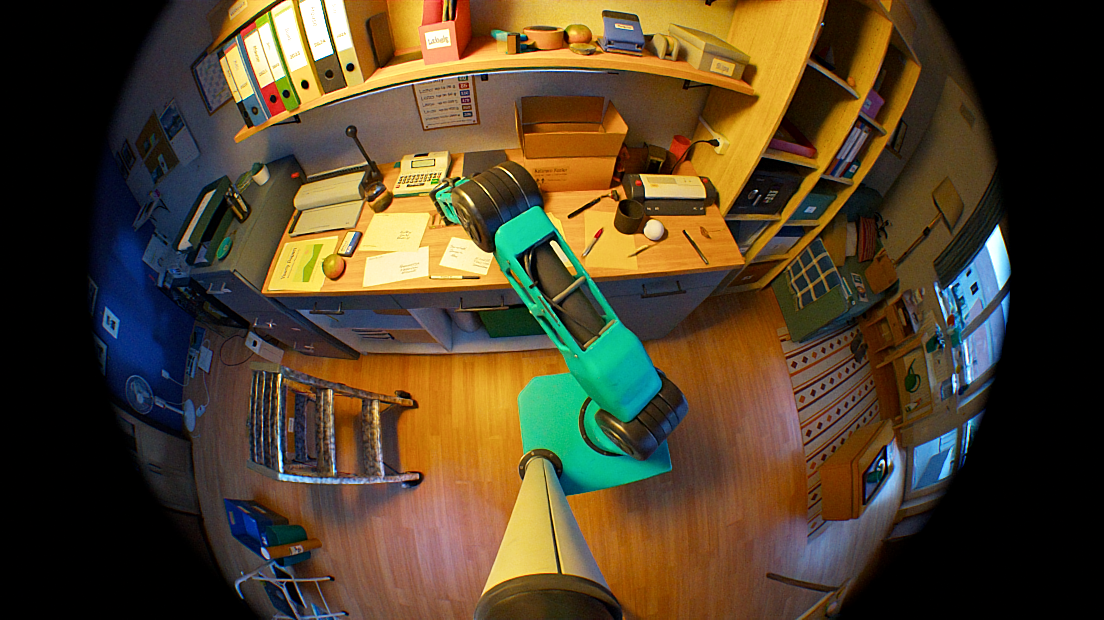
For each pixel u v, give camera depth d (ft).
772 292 5.756
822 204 3.393
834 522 2.095
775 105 1.990
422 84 2.735
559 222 2.969
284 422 2.391
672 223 3.029
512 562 0.231
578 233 2.899
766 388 4.486
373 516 3.014
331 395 2.760
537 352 5.007
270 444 1.671
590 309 1.225
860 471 1.933
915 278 3.553
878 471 1.548
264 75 1.326
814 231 3.924
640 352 1.186
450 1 1.531
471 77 2.780
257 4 0.778
